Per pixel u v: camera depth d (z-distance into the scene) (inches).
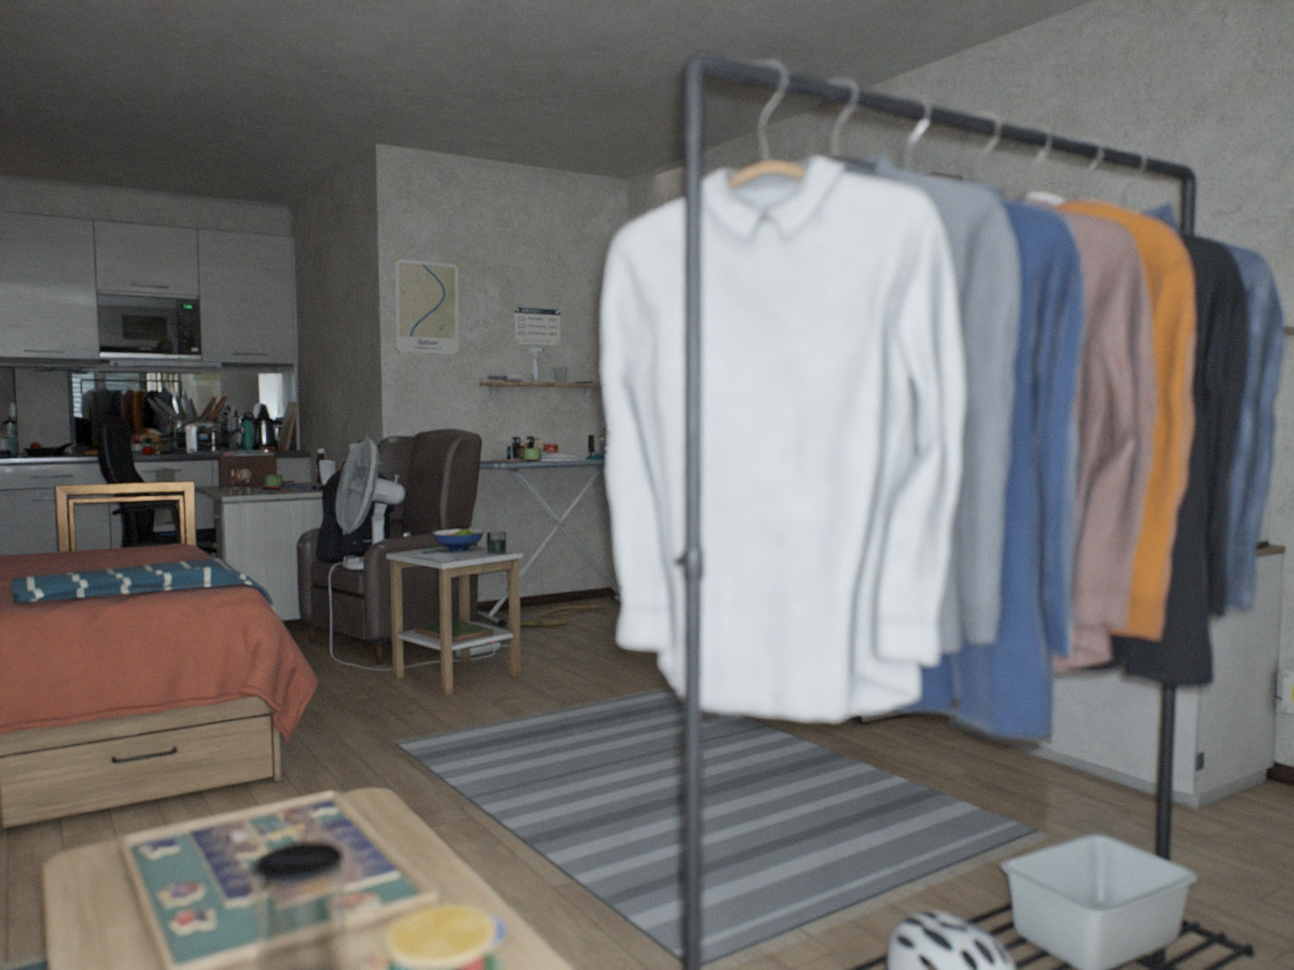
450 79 167.22
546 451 225.14
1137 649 67.39
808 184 50.89
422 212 212.81
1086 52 137.53
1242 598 68.04
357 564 179.56
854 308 51.23
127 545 200.29
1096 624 59.42
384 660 181.56
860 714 142.57
